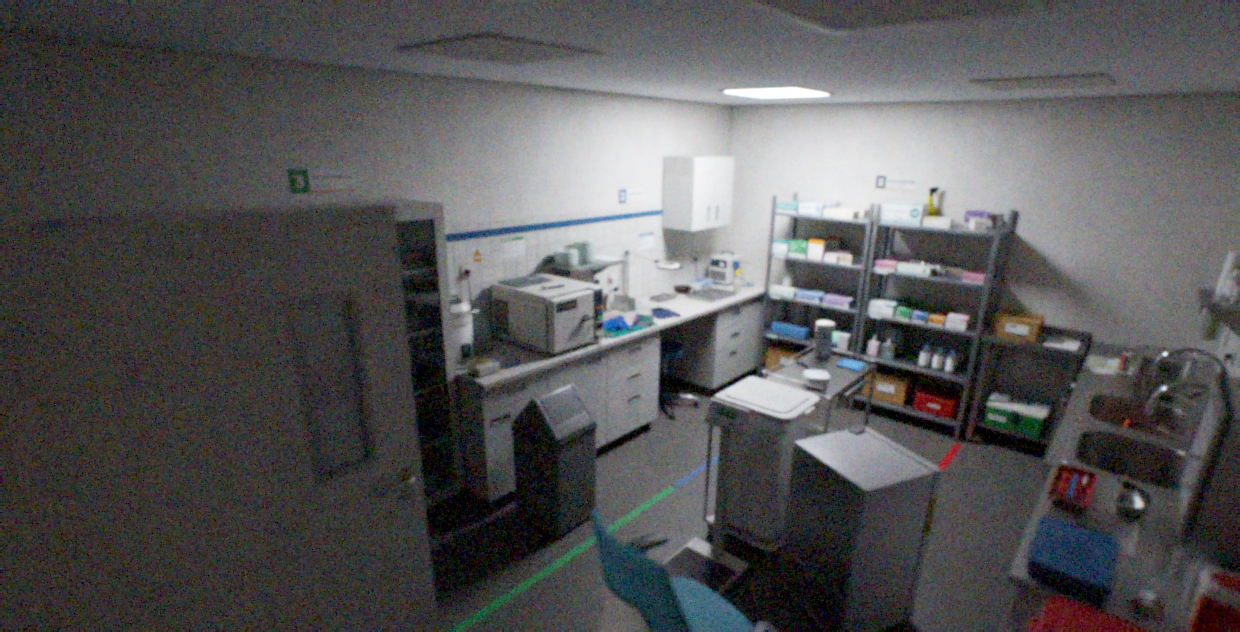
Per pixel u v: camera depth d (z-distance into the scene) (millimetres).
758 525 3346
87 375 1481
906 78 3229
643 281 5406
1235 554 2088
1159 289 4099
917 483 2641
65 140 2418
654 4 1620
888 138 5012
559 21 1878
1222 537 1954
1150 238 4070
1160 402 3331
